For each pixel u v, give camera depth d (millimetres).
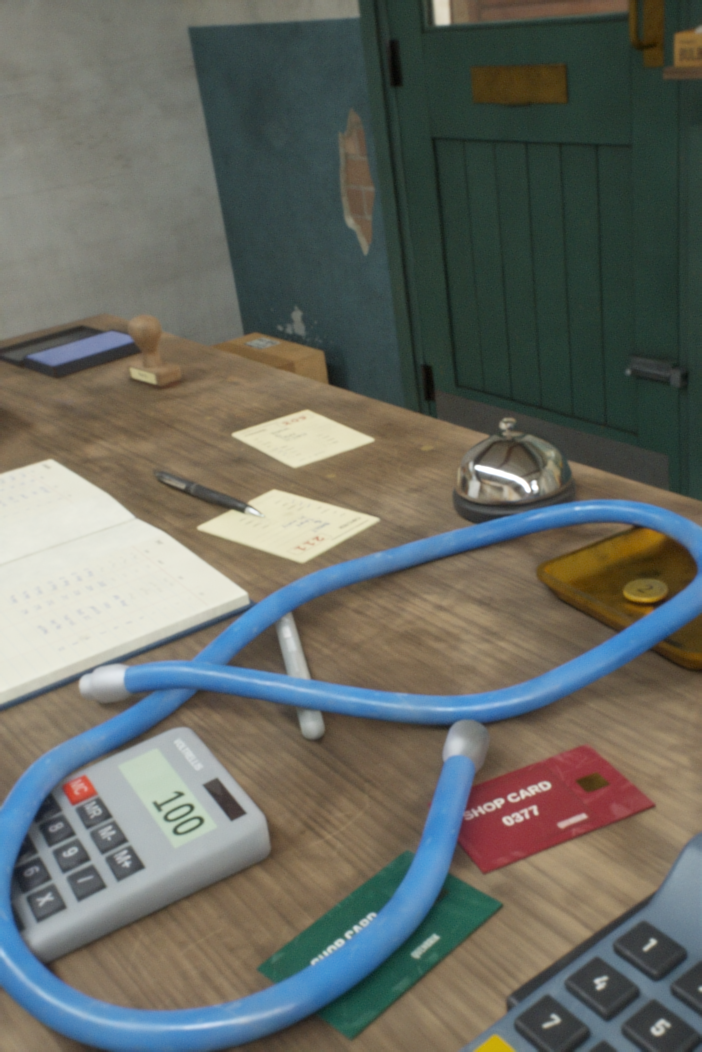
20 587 801
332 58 3127
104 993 491
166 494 954
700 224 2373
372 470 947
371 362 3465
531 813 551
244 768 613
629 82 2415
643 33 2350
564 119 2578
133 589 782
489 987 468
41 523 899
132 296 3746
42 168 3488
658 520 738
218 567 825
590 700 629
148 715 646
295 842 557
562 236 2710
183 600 761
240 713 658
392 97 2992
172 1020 454
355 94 3103
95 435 1102
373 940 474
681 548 757
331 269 3462
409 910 488
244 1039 453
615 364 2715
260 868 544
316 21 3128
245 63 3448
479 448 839
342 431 1029
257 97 3459
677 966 412
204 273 3866
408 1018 460
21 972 474
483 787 572
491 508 824
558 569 734
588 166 2582
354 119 3166
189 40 3637
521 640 690
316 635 724
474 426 3185
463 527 834
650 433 2690
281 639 706
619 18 2392
